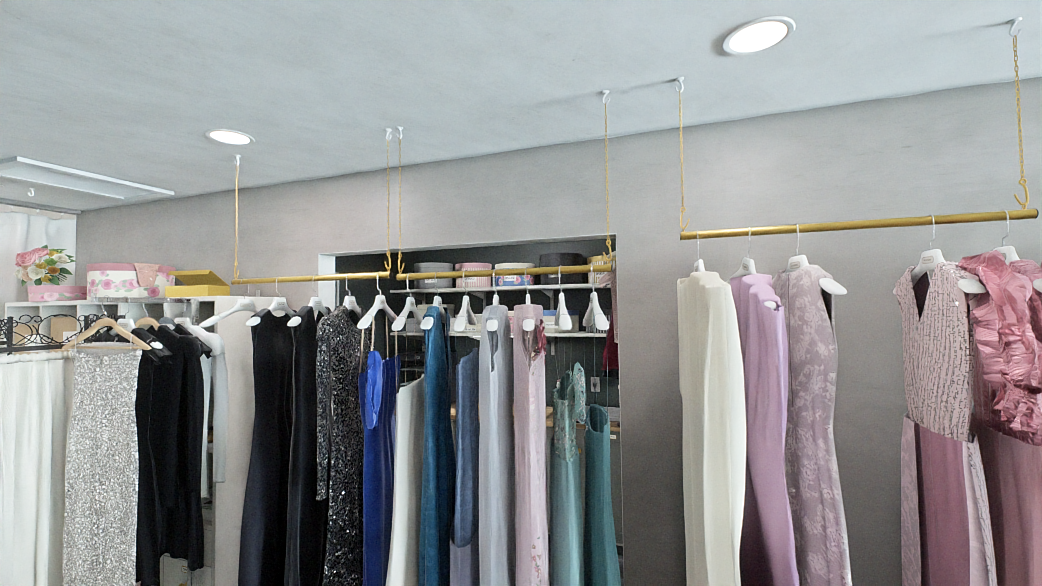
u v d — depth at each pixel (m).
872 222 1.259
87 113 1.645
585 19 1.149
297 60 1.317
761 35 1.221
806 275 1.241
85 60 1.302
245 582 1.699
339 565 1.675
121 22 1.135
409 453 1.636
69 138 1.875
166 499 1.876
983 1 1.101
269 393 1.857
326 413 1.598
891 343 1.581
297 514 1.715
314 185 2.477
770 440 1.182
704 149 1.807
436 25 1.165
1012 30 1.177
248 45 1.240
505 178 2.095
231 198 2.688
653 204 1.867
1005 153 1.492
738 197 1.760
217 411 1.969
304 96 1.538
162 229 2.886
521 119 1.750
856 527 1.598
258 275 2.596
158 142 1.932
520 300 3.972
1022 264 1.083
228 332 2.184
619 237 1.910
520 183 2.069
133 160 2.154
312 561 1.757
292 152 2.076
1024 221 1.471
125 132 1.821
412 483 1.635
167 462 1.881
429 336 1.565
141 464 1.797
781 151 1.714
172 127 1.779
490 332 1.480
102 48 1.245
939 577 1.161
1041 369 0.910
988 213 1.176
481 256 4.113
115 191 2.642
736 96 1.583
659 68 1.390
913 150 1.576
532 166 2.052
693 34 1.219
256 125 1.771
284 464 1.927
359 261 4.138
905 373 1.329
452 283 4.204
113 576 1.744
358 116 1.702
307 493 1.764
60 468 1.898
